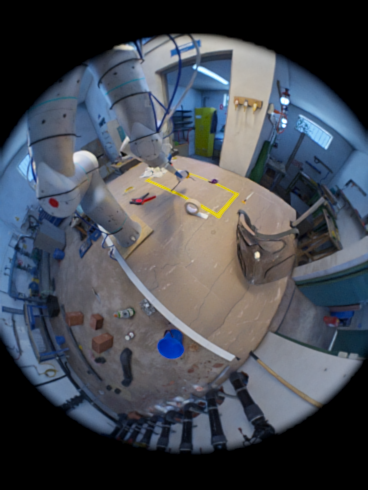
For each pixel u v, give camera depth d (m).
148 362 0.705
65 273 1.191
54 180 0.061
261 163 0.746
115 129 0.909
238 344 0.256
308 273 0.780
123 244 0.426
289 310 0.884
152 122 0.135
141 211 0.552
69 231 1.696
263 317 0.294
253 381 0.319
